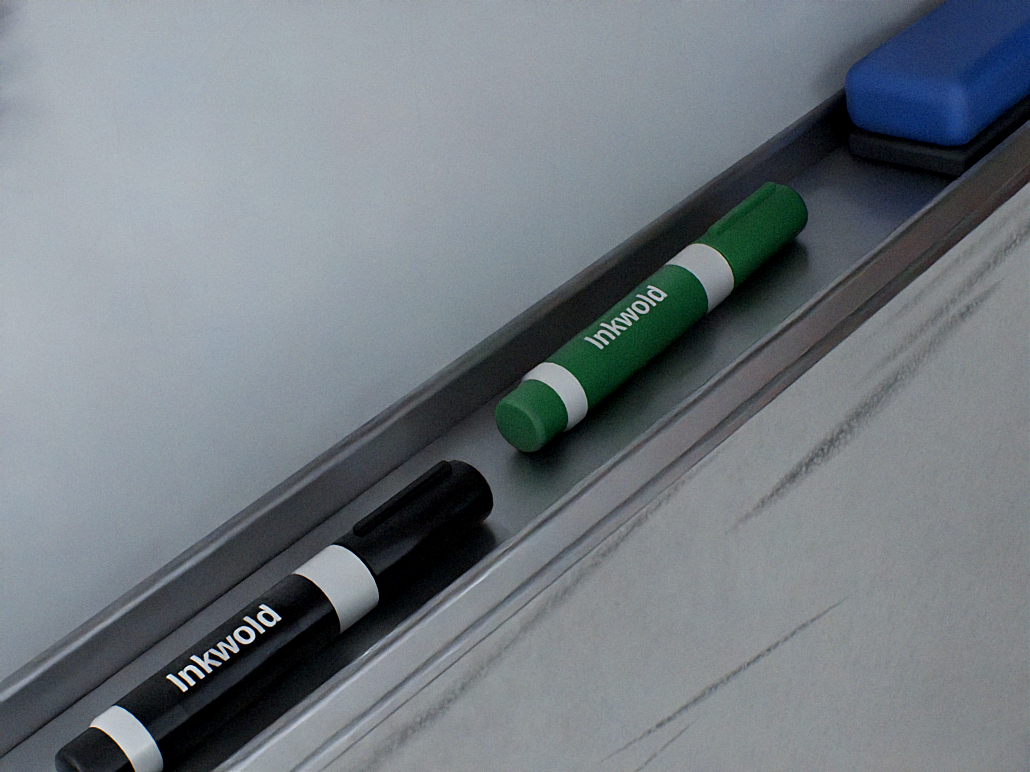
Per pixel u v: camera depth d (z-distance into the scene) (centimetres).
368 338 53.9
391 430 54.8
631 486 51.7
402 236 54.0
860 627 79.0
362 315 53.6
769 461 71.6
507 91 55.7
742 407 54.6
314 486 53.1
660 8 59.6
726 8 61.8
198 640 50.0
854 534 77.0
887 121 64.1
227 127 48.8
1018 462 85.8
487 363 56.9
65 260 46.2
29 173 44.9
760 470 71.3
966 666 86.7
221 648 46.5
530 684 64.6
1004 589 87.6
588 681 66.8
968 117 62.5
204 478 50.8
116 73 46.1
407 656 46.9
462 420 56.6
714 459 69.1
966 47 64.0
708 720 72.6
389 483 54.5
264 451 52.1
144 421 49.0
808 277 59.8
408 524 49.8
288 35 49.6
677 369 56.7
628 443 51.9
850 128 67.5
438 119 54.0
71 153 45.7
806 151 65.9
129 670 49.4
